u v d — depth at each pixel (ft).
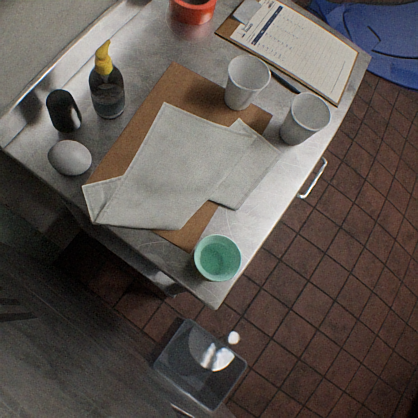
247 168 2.169
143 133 2.218
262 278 4.892
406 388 4.489
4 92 1.959
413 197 5.207
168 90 2.291
